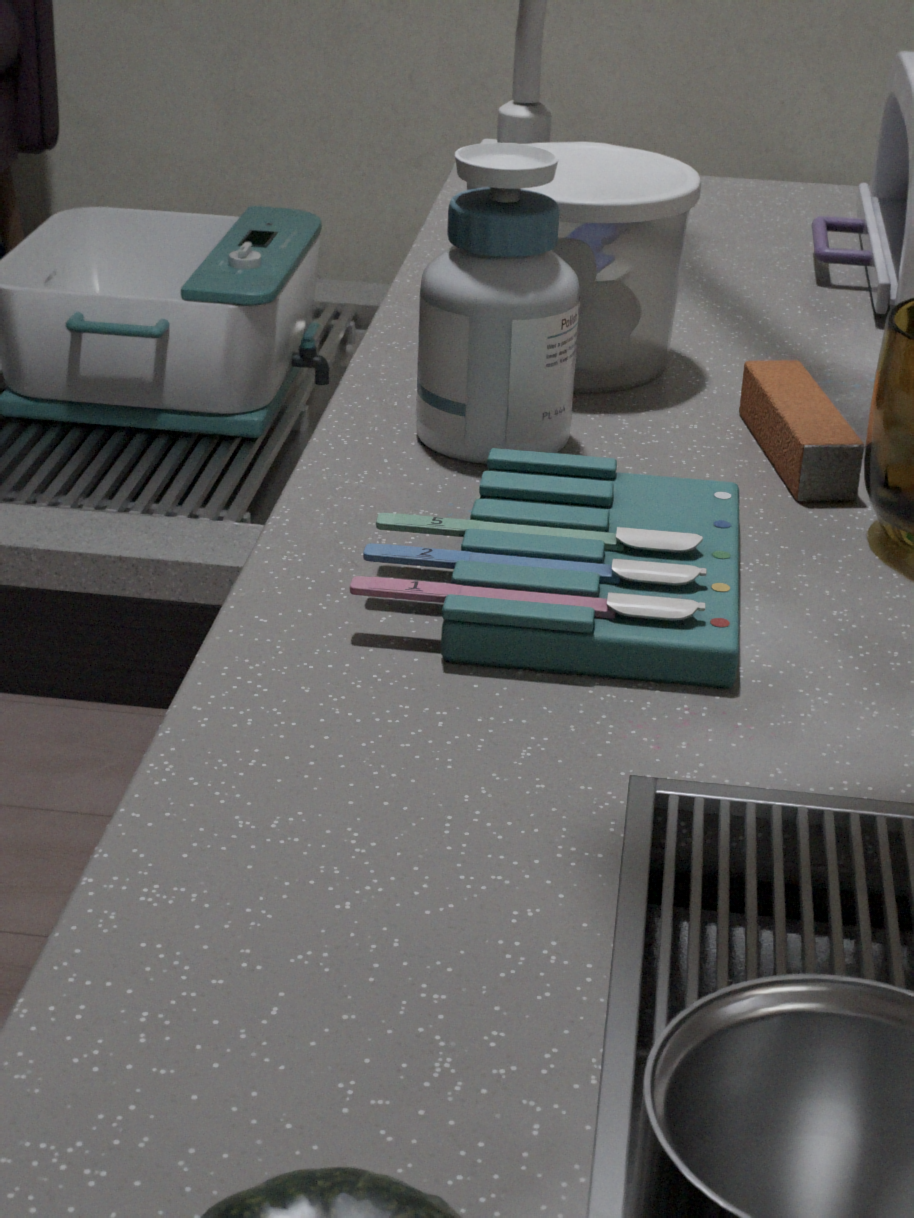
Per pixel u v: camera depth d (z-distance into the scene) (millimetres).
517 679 632
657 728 608
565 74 2772
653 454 805
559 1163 436
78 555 2031
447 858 540
